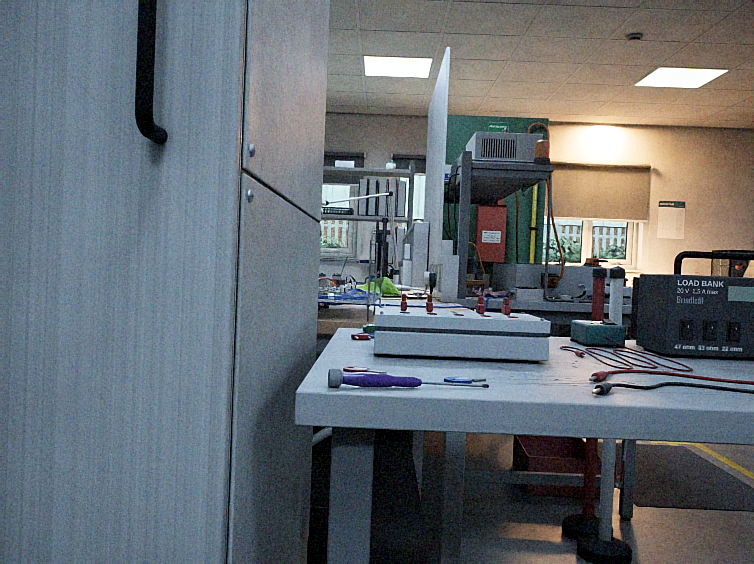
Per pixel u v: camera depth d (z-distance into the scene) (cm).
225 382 51.2
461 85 636.4
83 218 51.1
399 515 176.8
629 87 618.7
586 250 786.7
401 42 520.7
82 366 51.3
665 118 734.2
